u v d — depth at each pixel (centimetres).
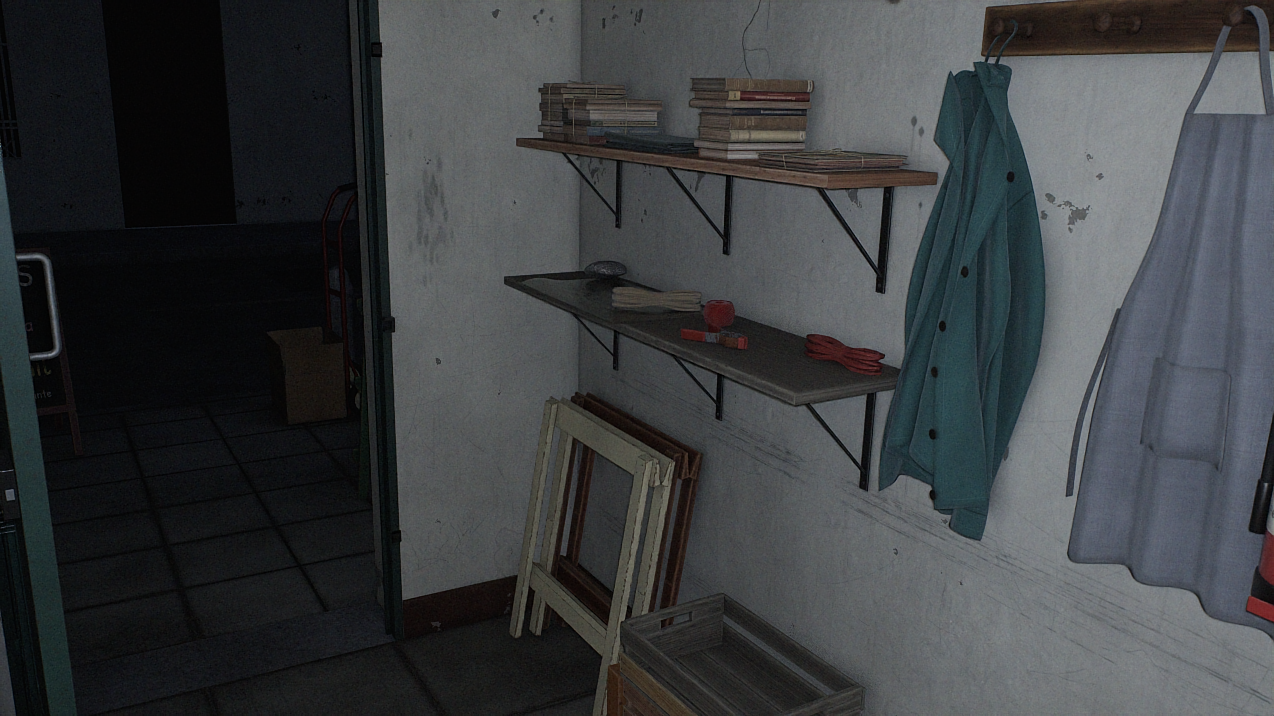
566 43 310.9
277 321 766.2
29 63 1043.6
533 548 324.9
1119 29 159.8
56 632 182.5
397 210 297.2
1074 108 170.4
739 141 216.5
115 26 1080.9
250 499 438.6
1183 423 151.3
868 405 220.0
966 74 175.1
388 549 324.6
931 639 212.8
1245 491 144.8
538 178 316.7
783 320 243.2
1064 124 172.4
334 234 1118.0
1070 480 171.1
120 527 408.3
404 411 312.8
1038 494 185.5
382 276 299.5
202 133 1146.0
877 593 225.5
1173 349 151.2
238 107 1149.6
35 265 473.7
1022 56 178.0
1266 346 140.6
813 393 194.2
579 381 339.6
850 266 221.2
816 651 246.5
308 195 1209.3
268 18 1143.5
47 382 476.5
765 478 256.4
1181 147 147.2
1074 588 181.1
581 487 331.5
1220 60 149.1
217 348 685.0
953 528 186.6
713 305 243.9
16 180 1061.6
